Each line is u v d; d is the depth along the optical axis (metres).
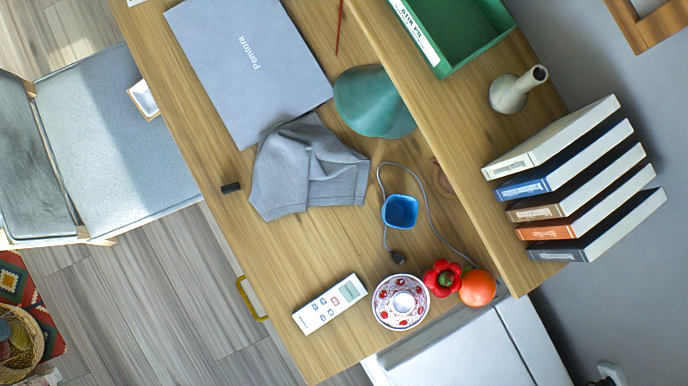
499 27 0.960
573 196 0.714
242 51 1.423
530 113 0.944
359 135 1.395
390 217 1.339
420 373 1.271
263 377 1.918
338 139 1.369
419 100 0.949
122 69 1.699
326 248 1.327
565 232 0.727
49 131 1.656
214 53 1.421
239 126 1.377
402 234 1.335
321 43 1.451
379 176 1.370
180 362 1.929
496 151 0.928
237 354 1.940
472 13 0.984
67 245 2.030
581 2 0.793
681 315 0.815
